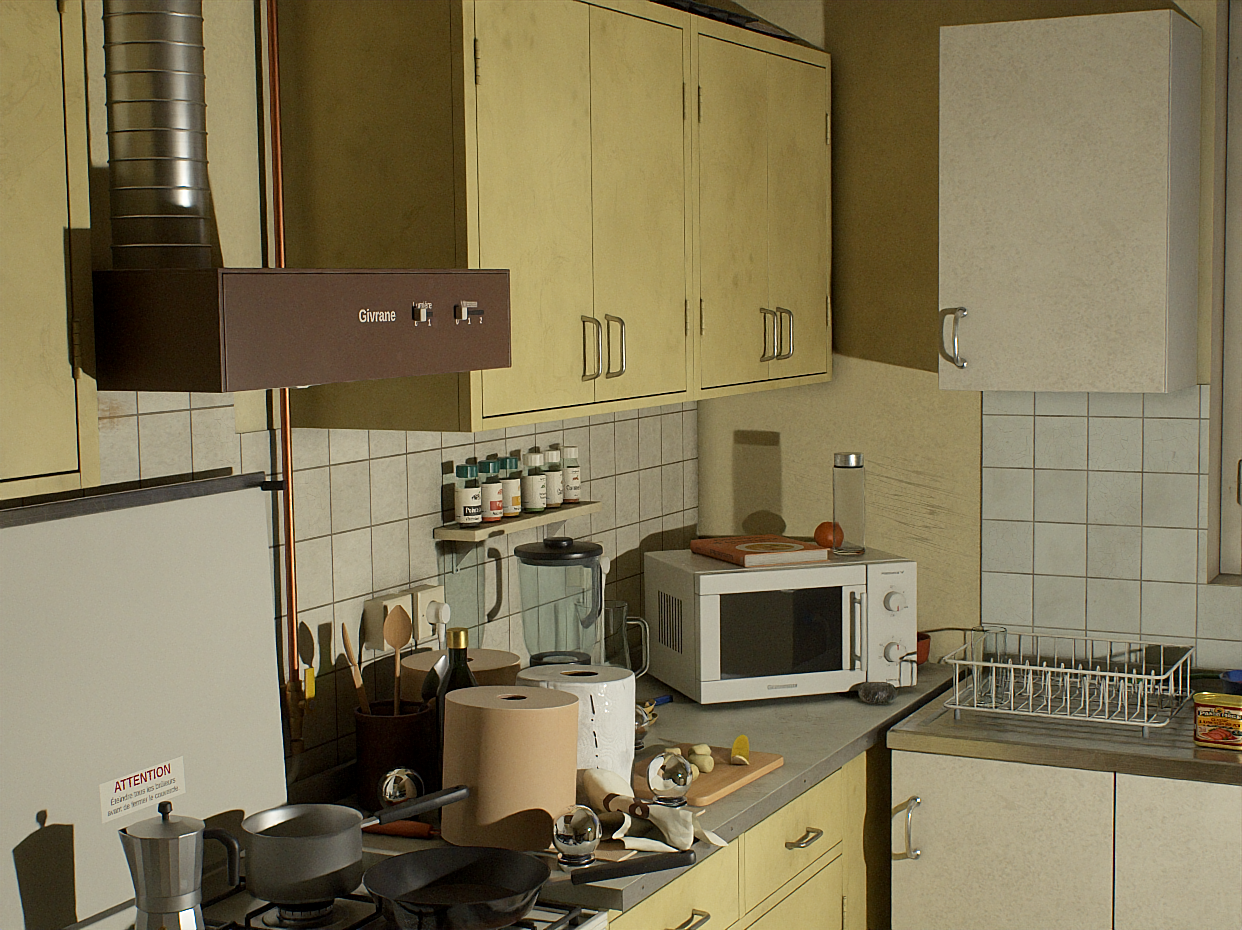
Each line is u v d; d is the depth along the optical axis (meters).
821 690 3.590
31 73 1.898
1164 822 3.171
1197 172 3.587
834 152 3.943
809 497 4.038
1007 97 3.445
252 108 2.729
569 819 2.553
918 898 3.384
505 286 2.463
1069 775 3.238
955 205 3.507
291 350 2.057
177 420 2.596
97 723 2.374
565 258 2.910
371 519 3.024
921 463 3.918
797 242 3.772
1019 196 3.452
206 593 2.567
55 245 1.935
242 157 2.712
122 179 2.296
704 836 2.662
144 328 1.992
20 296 1.894
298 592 2.856
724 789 2.931
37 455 1.921
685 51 3.275
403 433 3.099
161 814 2.476
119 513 2.418
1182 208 3.463
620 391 3.092
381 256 2.721
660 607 3.713
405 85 2.677
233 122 2.691
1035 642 3.837
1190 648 3.697
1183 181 3.463
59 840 2.310
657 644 3.740
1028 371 3.473
